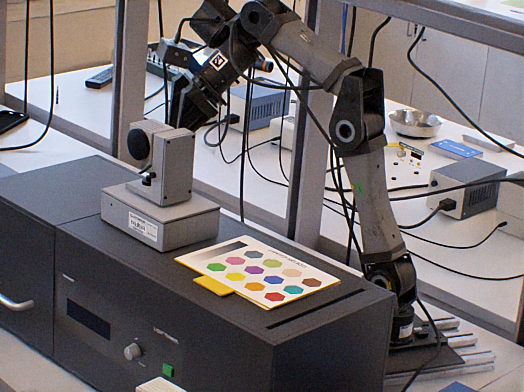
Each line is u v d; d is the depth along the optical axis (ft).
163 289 5.887
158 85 11.650
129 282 6.064
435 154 10.483
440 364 6.842
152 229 6.223
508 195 8.888
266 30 6.860
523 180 8.842
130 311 6.108
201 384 5.835
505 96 17.627
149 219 6.226
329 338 5.714
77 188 6.920
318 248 8.772
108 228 6.446
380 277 6.822
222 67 7.052
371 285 6.074
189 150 6.292
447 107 18.396
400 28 18.707
